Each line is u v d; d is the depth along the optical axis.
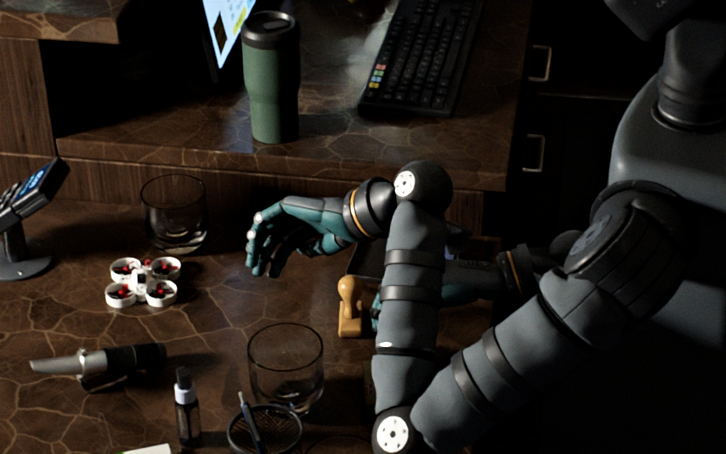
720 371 2.929
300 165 1.956
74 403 1.686
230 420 1.659
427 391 1.348
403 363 1.373
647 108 1.404
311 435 1.636
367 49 2.215
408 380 1.368
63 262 1.924
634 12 1.256
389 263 1.411
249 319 1.816
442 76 2.093
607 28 4.239
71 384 1.715
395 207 1.442
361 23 2.290
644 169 1.321
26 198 1.813
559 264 1.611
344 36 2.253
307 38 2.248
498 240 1.955
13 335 1.794
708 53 1.330
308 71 2.157
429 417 1.334
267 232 1.573
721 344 1.407
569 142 3.689
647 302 1.258
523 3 2.345
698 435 2.771
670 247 1.280
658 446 2.747
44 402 1.688
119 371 1.705
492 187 1.924
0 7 1.898
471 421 1.326
